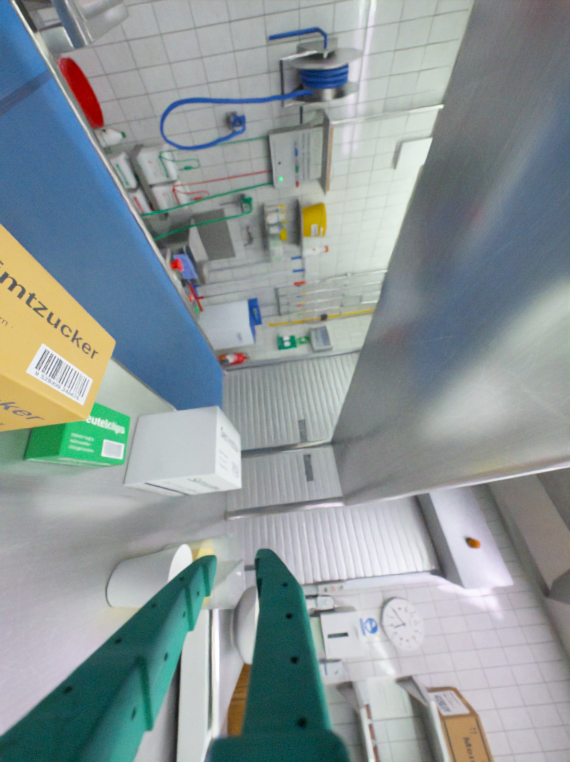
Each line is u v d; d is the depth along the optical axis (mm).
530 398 141
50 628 253
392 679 1887
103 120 1609
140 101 1639
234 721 817
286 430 2868
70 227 402
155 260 684
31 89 365
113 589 326
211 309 3125
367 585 2113
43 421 199
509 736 1711
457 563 1907
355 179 2159
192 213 2255
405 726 1774
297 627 56
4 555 223
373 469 458
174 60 1511
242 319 2992
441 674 1878
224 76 1586
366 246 2724
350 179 2155
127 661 52
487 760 1489
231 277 2882
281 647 52
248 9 1387
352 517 2386
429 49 1579
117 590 324
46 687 242
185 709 430
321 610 2119
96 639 303
